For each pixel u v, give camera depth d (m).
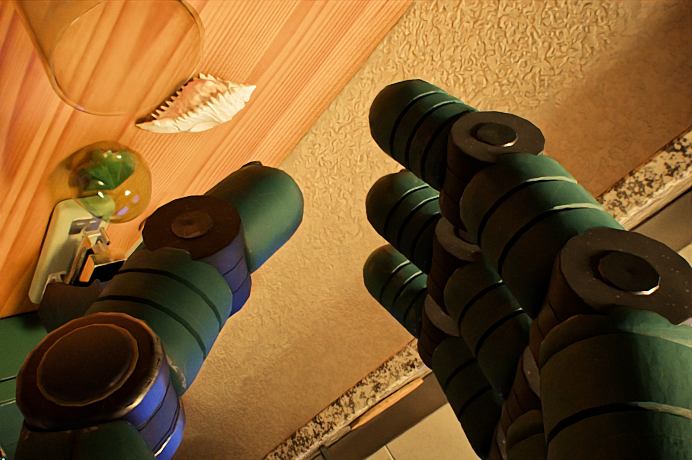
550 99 0.473
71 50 0.370
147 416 0.145
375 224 0.209
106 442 0.131
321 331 0.634
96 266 0.480
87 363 0.142
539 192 0.141
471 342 0.172
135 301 0.163
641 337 0.109
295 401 0.666
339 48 0.527
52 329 0.553
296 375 0.661
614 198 0.423
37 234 0.505
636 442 0.096
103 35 0.374
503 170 0.149
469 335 0.172
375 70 0.566
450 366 0.200
